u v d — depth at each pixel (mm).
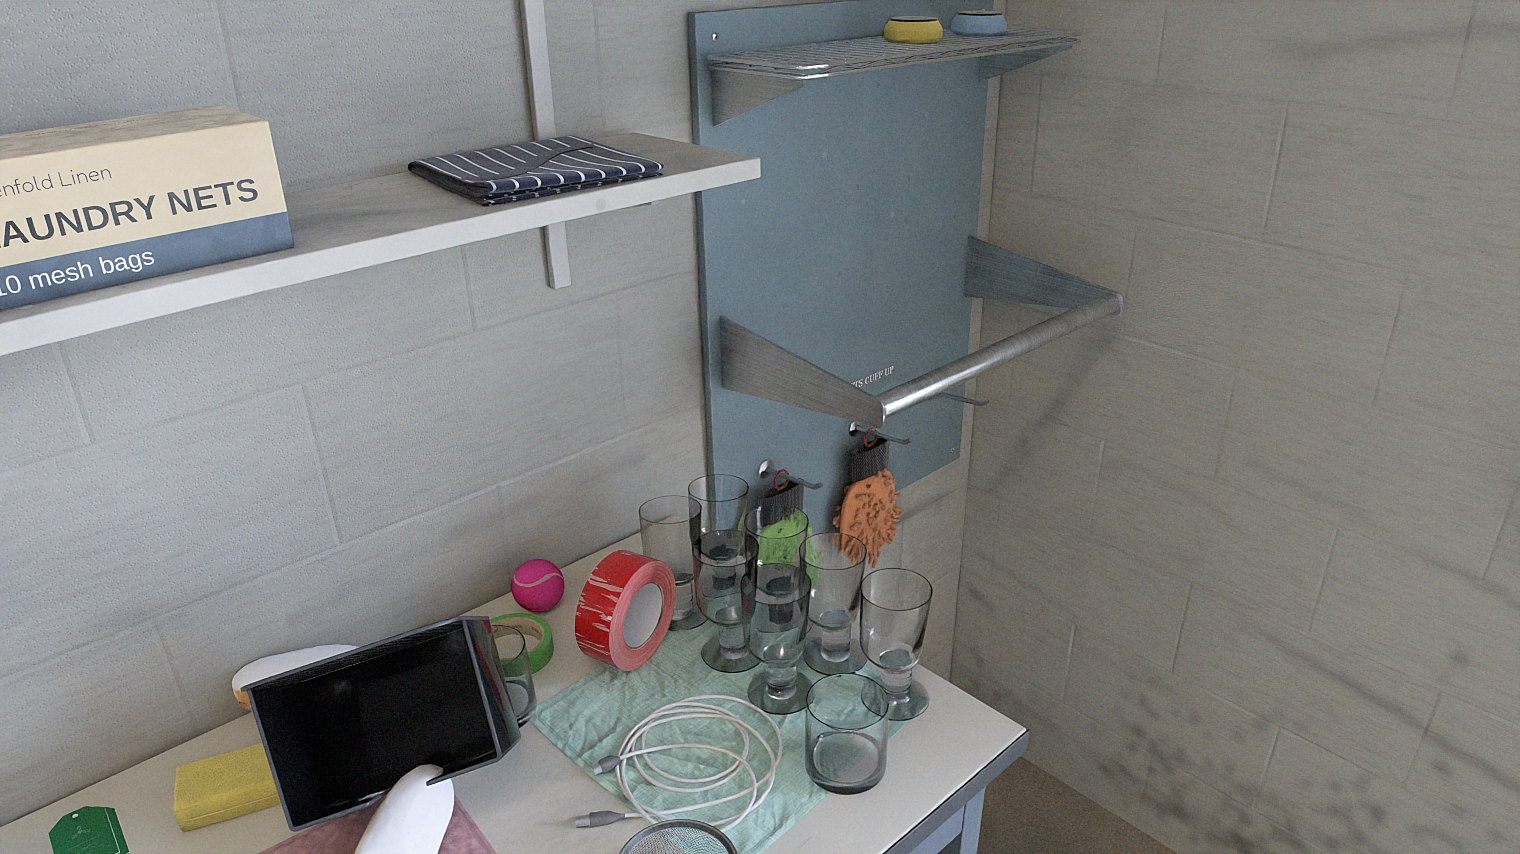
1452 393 1326
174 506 992
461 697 1023
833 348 1592
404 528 1185
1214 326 1554
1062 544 1917
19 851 931
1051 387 1822
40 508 907
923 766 1029
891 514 1766
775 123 1356
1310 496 1523
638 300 1318
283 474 1061
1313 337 1445
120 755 1031
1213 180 1482
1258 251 1466
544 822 970
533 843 947
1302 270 1427
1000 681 2161
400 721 1011
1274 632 1639
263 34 911
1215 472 1632
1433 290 1305
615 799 996
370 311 1071
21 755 960
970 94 1623
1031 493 1934
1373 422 1418
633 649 1152
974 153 1681
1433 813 1524
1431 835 1537
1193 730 1822
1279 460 1543
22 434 877
